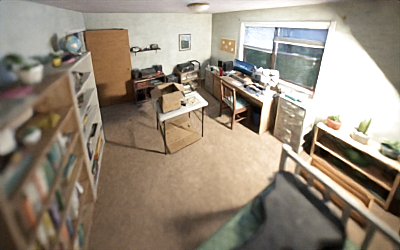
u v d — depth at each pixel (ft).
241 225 3.264
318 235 2.817
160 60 12.401
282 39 8.022
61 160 3.279
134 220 4.496
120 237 4.148
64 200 3.267
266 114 7.602
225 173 5.815
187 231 4.239
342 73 5.844
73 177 3.748
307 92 7.013
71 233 3.333
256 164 6.150
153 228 4.314
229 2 5.260
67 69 3.960
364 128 5.055
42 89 2.793
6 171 1.965
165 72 12.858
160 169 6.024
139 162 6.341
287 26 7.686
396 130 4.771
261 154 6.599
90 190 4.711
